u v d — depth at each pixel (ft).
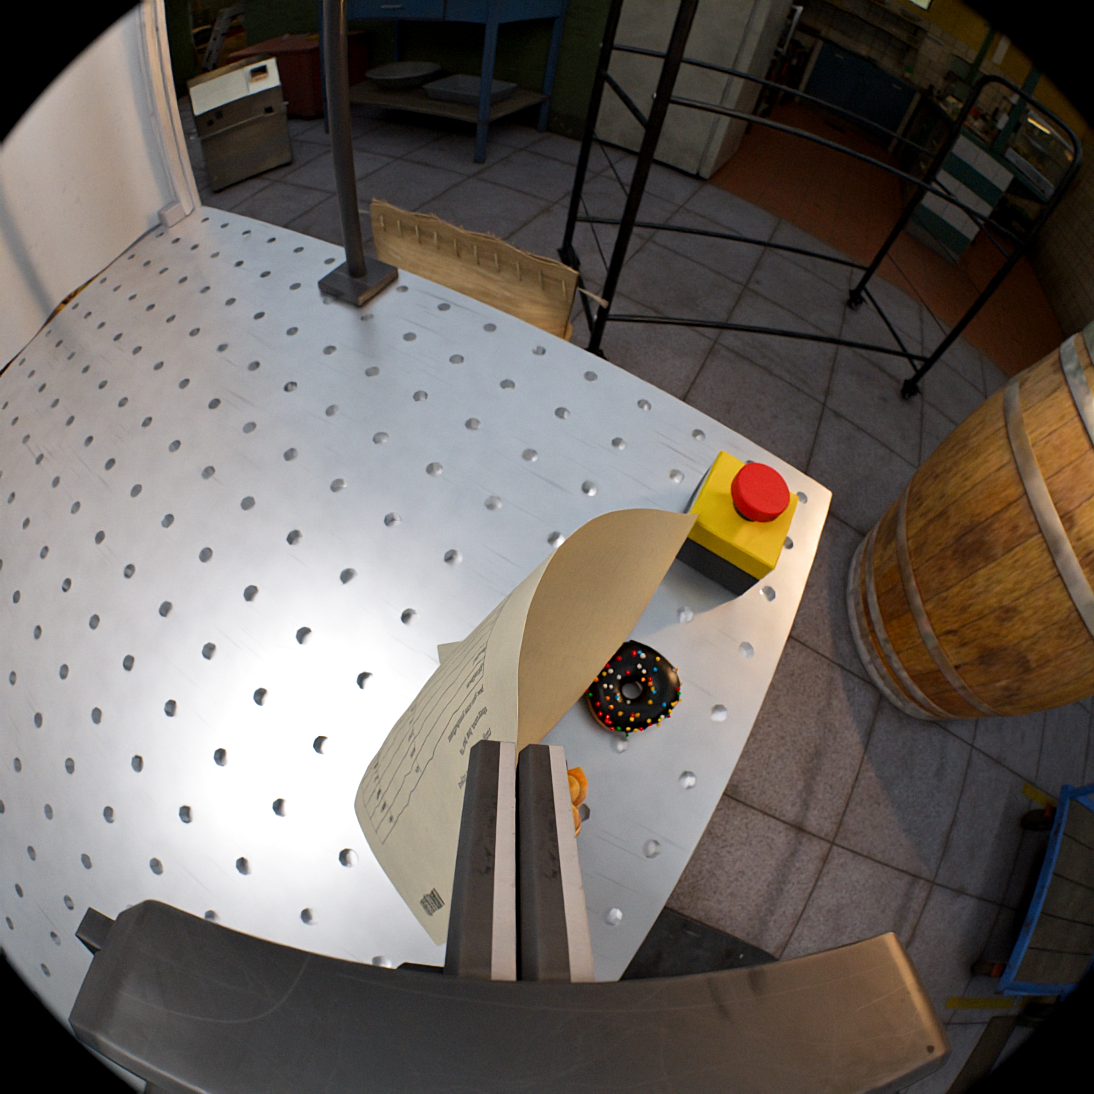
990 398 2.656
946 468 2.829
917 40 7.597
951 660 2.798
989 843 3.218
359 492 1.240
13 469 1.104
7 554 0.996
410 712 0.705
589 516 1.293
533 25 5.341
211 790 0.902
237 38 12.148
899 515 3.359
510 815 0.271
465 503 1.264
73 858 0.732
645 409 1.509
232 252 1.592
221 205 5.450
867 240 7.178
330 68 0.843
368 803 0.812
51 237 1.174
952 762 3.537
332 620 1.103
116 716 0.915
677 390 4.730
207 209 1.728
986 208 6.271
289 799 0.929
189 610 1.055
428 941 0.849
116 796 0.837
